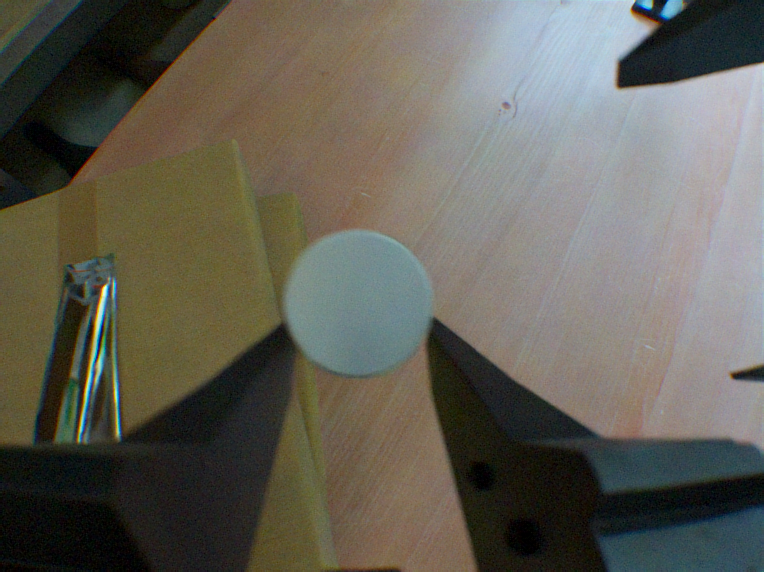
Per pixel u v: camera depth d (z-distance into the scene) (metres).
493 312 0.419
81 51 0.829
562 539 0.056
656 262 0.434
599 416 0.390
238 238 0.286
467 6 0.534
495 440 0.079
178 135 0.477
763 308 0.419
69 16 0.775
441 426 0.111
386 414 0.392
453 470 0.104
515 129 0.479
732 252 0.437
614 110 0.488
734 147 0.477
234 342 0.263
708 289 0.425
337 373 0.092
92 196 0.297
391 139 0.474
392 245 0.092
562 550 0.056
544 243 0.439
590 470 0.050
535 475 0.064
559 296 0.423
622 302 0.422
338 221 0.446
